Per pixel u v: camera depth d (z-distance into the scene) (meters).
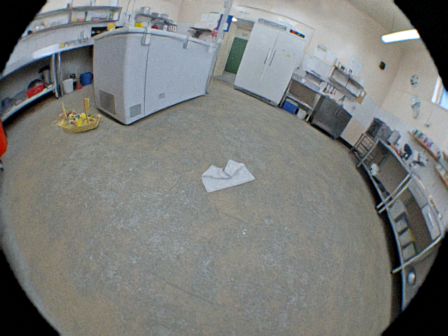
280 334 0.284
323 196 1.145
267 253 0.650
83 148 0.773
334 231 0.847
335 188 1.320
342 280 0.511
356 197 1.337
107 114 1.173
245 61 2.691
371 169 1.800
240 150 1.298
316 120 2.906
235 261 0.588
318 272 0.575
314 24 1.874
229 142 1.346
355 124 2.785
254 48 2.434
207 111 1.761
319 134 2.800
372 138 1.906
